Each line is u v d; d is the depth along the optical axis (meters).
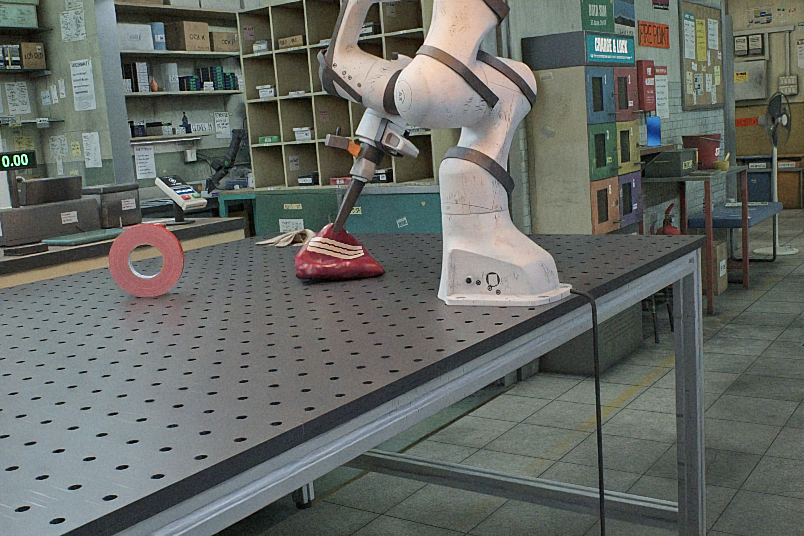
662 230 5.199
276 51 4.108
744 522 2.471
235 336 1.334
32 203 2.451
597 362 1.419
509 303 1.397
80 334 1.435
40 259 2.135
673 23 5.522
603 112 3.891
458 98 1.386
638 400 3.592
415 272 1.786
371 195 3.915
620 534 2.466
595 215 3.849
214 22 6.882
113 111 5.316
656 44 5.263
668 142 5.498
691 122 5.860
